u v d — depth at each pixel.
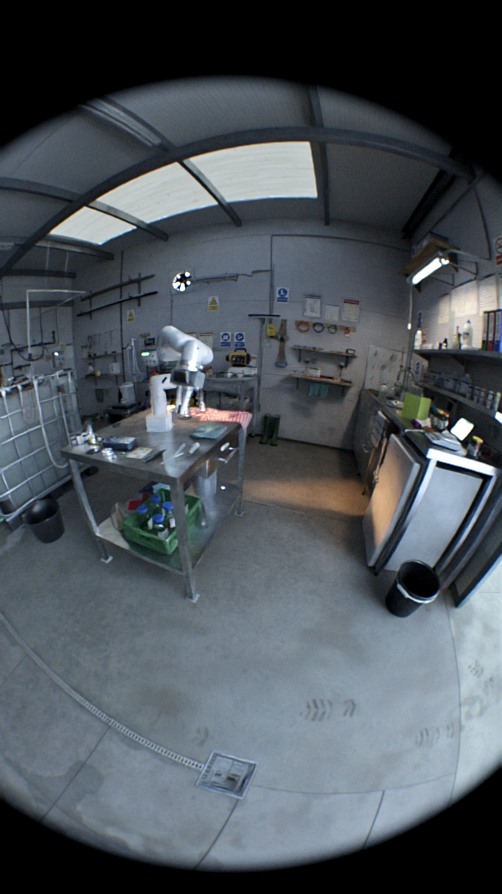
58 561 1.317
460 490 0.901
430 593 0.934
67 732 0.437
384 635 0.923
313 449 3.094
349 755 0.413
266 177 1.079
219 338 2.966
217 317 2.828
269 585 1.297
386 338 2.221
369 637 0.933
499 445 0.754
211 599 1.209
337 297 2.209
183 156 0.639
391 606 1.035
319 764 0.408
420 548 1.134
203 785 0.359
